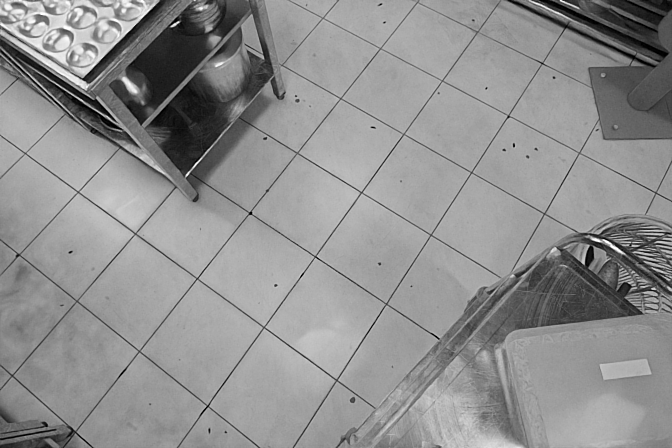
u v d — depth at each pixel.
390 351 1.609
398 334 1.628
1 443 1.219
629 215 1.310
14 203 1.846
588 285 0.952
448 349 1.170
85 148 1.924
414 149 1.880
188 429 1.540
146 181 1.863
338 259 1.729
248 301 1.683
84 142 1.934
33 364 1.627
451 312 1.650
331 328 1.642
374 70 2.020
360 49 2.061
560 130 1.892
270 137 1.919
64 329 1.667
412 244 1.741
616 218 1.309
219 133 1.712
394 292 1.682
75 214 1.822
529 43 2.047
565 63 2.005
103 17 1.112
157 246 1.766
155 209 1.820
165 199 1.835
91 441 1.536
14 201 1.849
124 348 1.638
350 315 1.656
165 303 1.689
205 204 1.821
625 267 1.583
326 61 2.044
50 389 1.597
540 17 2.095
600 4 1.954
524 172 1.831
